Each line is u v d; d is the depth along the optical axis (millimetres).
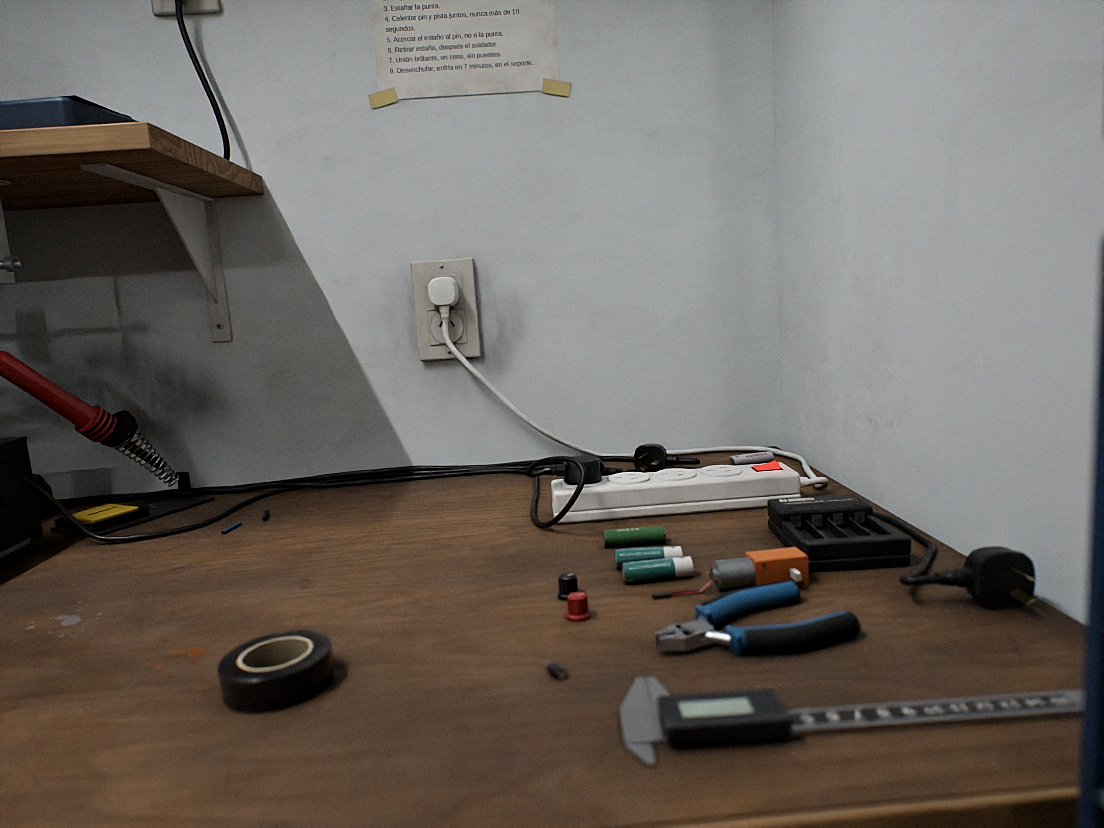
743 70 876
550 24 857
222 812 314
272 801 319
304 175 871
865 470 712
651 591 513
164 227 872
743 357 926
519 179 883
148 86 849
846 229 714
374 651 452
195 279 883
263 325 894
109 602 564
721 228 902
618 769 324
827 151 744
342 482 884
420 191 879
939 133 548
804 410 860
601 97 873
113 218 868
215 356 897
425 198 881
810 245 805
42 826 313
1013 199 472
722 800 300
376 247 887
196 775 341
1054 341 445
